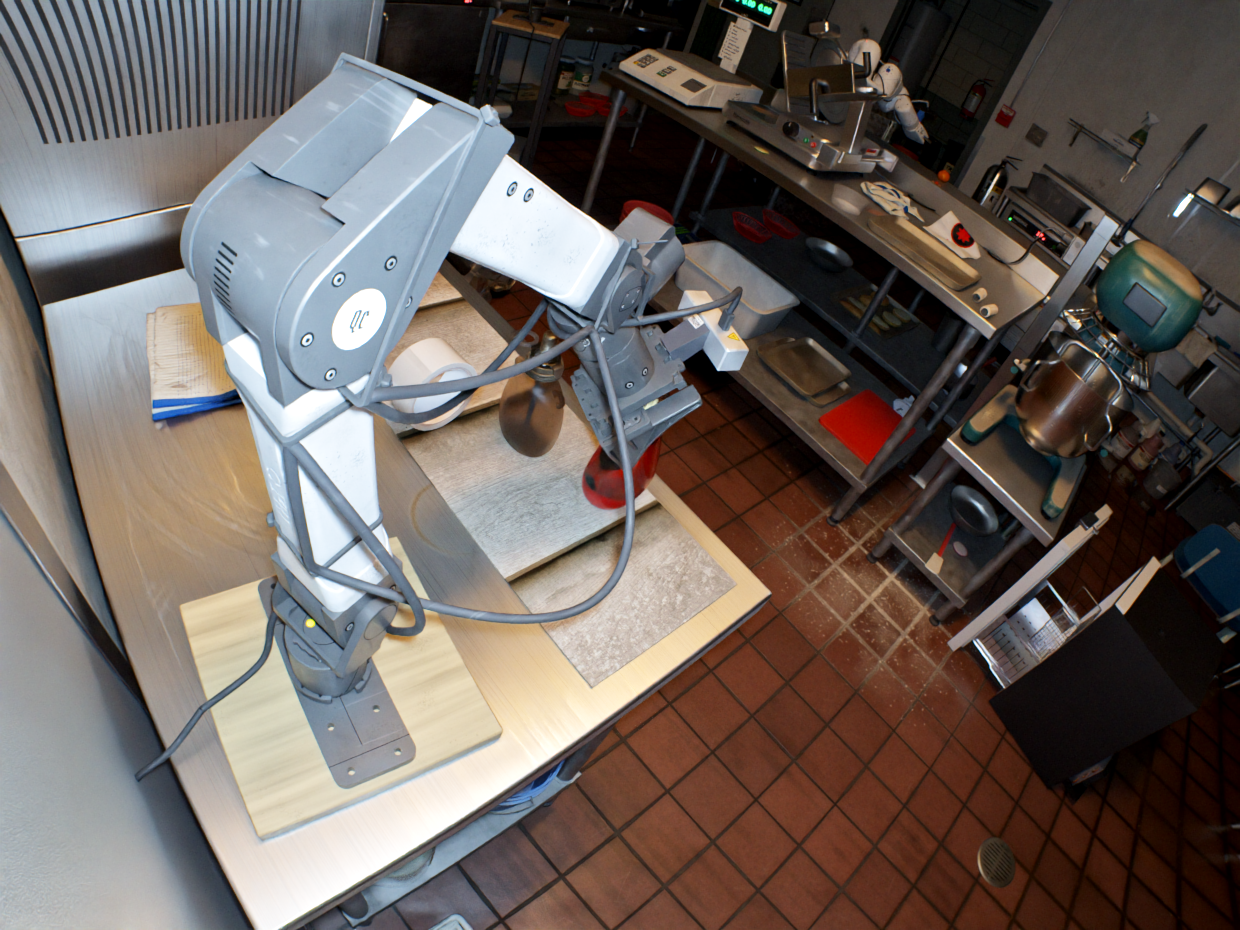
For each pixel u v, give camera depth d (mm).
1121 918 1384
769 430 2428
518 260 347
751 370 2263
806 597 1916
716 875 1276
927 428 2373
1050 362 1498
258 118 791
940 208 2105
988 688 1859
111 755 361
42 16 546
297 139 230
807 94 1743
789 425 2150
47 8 545
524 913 1120
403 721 495
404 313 258
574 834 1268
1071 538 1574
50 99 590
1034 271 1932
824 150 1778
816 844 1379
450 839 1020
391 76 233
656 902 1203
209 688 455
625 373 562
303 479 300
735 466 2230
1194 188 2955
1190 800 1737
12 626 280
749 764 1491
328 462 308
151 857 330
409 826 453
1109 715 1451
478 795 488
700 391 2466
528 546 671
